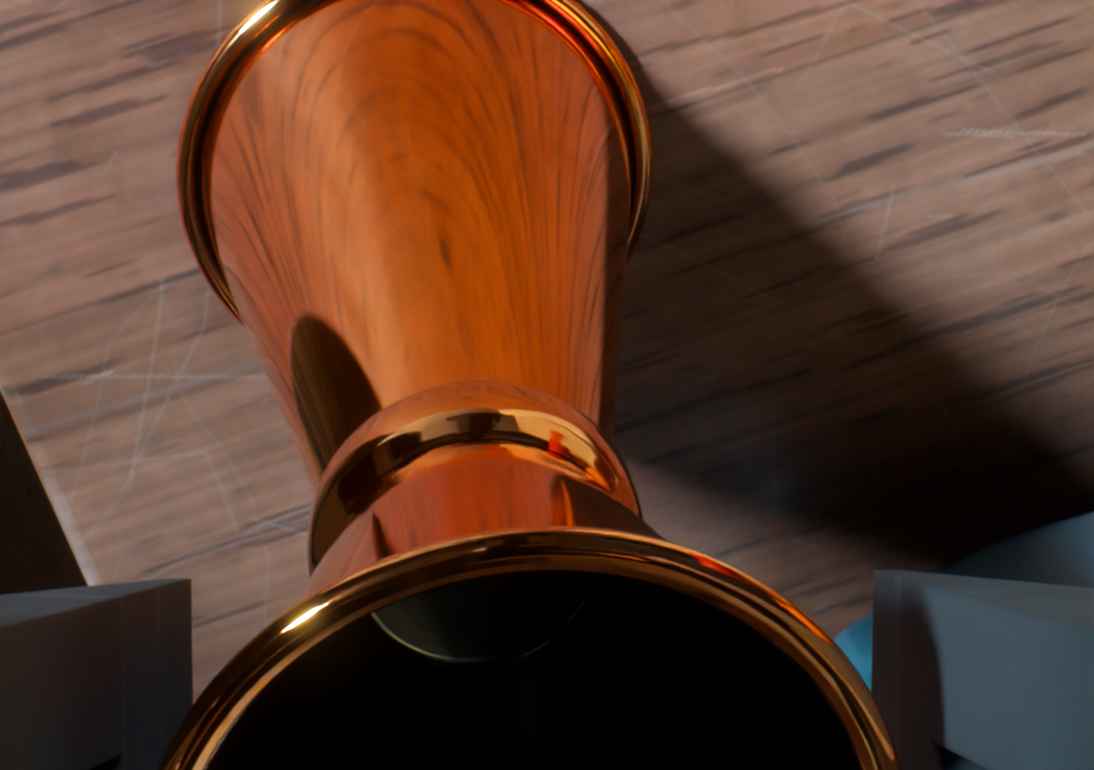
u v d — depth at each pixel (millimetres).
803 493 286
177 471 274
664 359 278
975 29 270
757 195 273
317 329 216
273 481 276
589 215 234
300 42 251
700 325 277
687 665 189
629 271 274
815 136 272
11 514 773
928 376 284
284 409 221
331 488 195
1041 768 148
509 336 208
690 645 189
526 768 195
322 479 198
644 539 158
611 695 196
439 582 156
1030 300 282
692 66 267
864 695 163
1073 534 269
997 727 157
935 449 287
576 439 196
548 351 209
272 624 156
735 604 159
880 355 282
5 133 258
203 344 269
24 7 254
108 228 263
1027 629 151
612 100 261
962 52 271
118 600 169
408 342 207
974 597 163
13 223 262
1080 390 287
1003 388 285
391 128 233
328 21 251
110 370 269
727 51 267
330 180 230
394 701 197
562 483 181
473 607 201
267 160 240
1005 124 275
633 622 197
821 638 161
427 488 180
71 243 263
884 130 273
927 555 291
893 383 283
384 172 227
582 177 238
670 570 158
